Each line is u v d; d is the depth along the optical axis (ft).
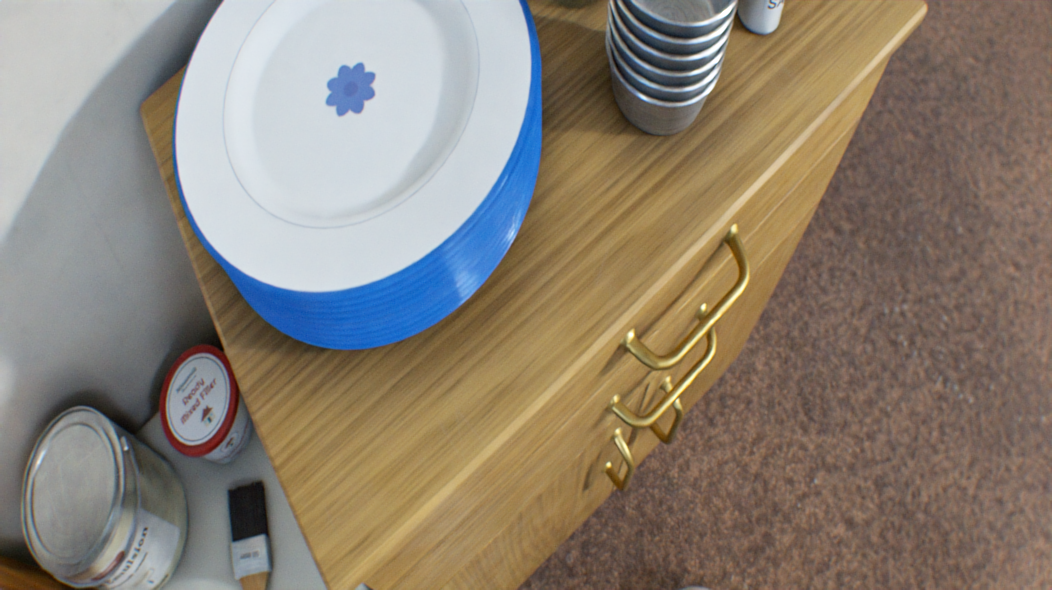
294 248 1.318
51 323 2.119
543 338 1.512
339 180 1.423
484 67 1.468
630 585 3.905
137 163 2.029
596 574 3.940
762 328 4.433
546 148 1.687
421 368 1.500
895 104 5.050
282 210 1.365
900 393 4.210
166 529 2.411
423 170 1.408
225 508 2.617
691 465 4.140
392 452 1.436
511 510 2.167
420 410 1.467
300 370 1.510
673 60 1.428
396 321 1.396
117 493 2.135
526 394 1.469
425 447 1.437
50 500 2.119
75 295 2.136
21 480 2.427
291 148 1.457
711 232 1.594
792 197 2.235
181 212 1.680
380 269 1.288
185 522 2.566
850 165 4.856
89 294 2.184
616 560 3.963
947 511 3.903
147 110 1.815
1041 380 4.157
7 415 2.181
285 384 1.500
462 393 1.476
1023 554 3.743
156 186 2.143
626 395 2.278
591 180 1.649
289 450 1.445
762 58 1.767
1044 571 3.684
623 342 1.764
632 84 1.563
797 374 4.306
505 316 1.535
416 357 1.510
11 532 2.550
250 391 1.497
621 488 2.846
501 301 1.548
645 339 1.955
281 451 1.445
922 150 4.886
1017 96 5.063
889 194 4.755
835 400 4.226
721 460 4.139
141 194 2.114
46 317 2.086
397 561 1.634
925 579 3.766
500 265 1.580
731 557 3.924
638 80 1.519
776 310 4.473
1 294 1.884
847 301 4.468
